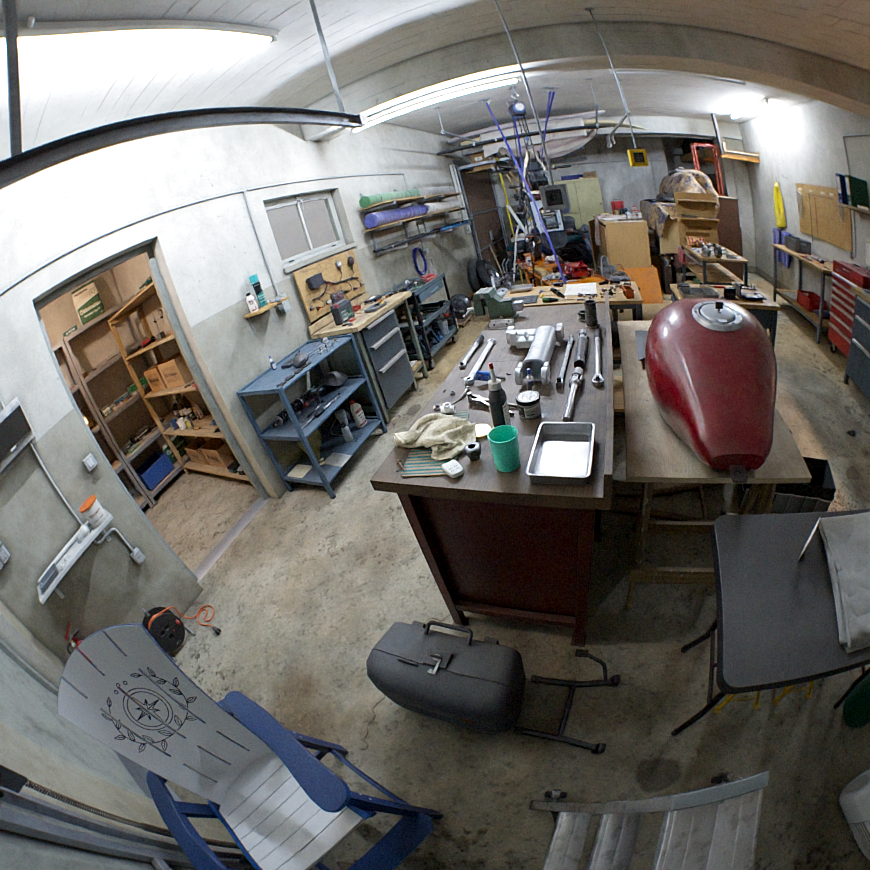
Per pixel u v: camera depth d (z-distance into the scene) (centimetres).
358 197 329.4
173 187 158.4
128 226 138.2
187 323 190.3
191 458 327.7
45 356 106.0
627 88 276.7
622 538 167.2
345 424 277.0
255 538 230.8
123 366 292.7
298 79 170.1
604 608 139.8
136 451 282.9
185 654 153.9
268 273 243.9
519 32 149.9
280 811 52.0
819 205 210.5
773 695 74.2
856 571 43.8
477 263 590.6
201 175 174.5
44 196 78.2
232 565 212.1
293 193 253.3
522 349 159.7
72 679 38.7
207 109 57.4
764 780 22.5
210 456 301.4
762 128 263.0
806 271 298.1
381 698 127.9
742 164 379.2
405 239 392.7
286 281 261.0
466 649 105.2
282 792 58.1
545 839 64.3
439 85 198.8
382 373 304.0
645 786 70.5
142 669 54.2
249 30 82.4
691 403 86.7
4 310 76.2
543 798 79.5
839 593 43.4
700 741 76.0
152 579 163.8
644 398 126.6
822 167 169.0
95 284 245.8
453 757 101.3
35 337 98.4
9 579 75.4
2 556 72.9
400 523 215.7
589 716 102.7
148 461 320.9
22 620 75.8
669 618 124.7
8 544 79.9
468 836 71.2
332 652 150.7
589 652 125.3
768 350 80.3
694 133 388.2
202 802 76.9
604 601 142.6
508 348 164.0
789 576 56.8
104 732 38.3
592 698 108.5
